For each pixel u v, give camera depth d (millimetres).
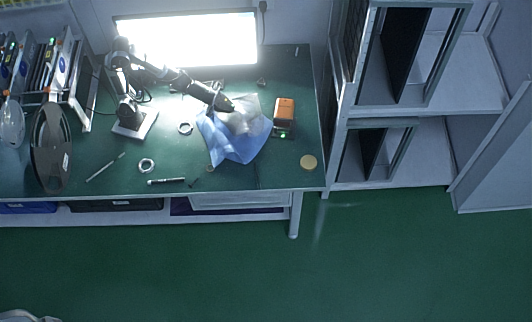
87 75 1999
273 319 2230
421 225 2446
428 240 2405
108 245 2412
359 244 2404
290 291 2294
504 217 2455
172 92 1945
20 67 1675
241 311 2250
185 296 2286
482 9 1917
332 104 2358
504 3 1818
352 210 2493
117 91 1652
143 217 2294
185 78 1661
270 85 1955
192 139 1837
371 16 1396
